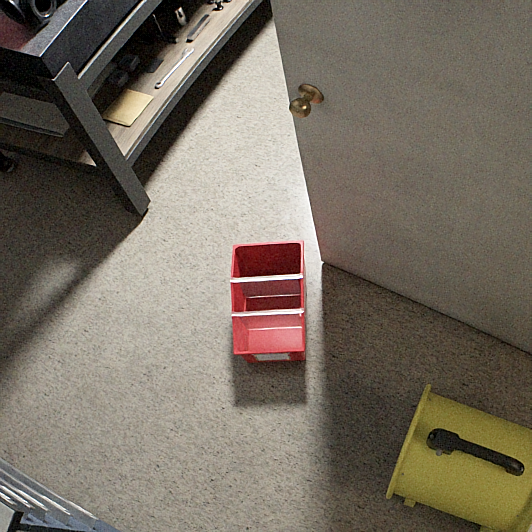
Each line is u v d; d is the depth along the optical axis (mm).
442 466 1689
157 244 2248
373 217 1743
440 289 2000
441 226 1625
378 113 1269
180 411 2104
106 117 1998
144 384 2124
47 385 2120
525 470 1678
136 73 2057
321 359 2149
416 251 1826
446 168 1364
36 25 1363
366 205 1693
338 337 2167
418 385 2132
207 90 2426
